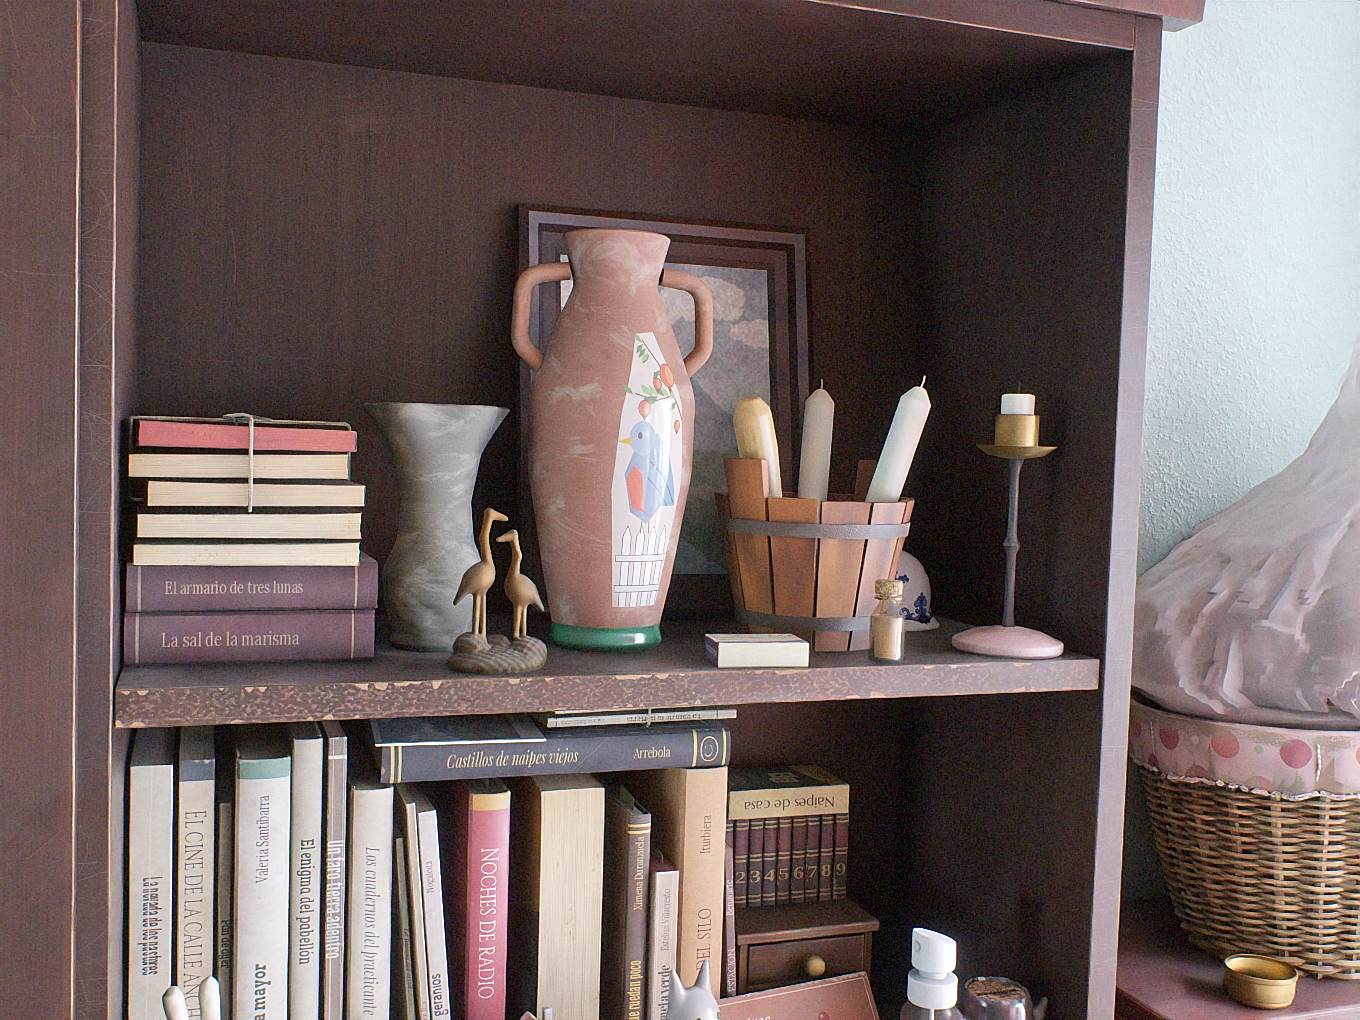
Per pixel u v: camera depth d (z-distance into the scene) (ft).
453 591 2.646
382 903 2.720
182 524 2.327
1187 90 3.919
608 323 2.680
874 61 2.908
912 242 3.578
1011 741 3.158
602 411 2.639
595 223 3.226
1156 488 3.969
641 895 2.922
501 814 2.835
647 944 2.958
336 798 2.685
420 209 3.144
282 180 3.038
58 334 2.077
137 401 2.921
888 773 3.653
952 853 3.399
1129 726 3.589
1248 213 4.020
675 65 2.988
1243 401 4.056
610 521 2.669
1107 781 2.858
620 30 2.742
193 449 2.758
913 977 2.813
